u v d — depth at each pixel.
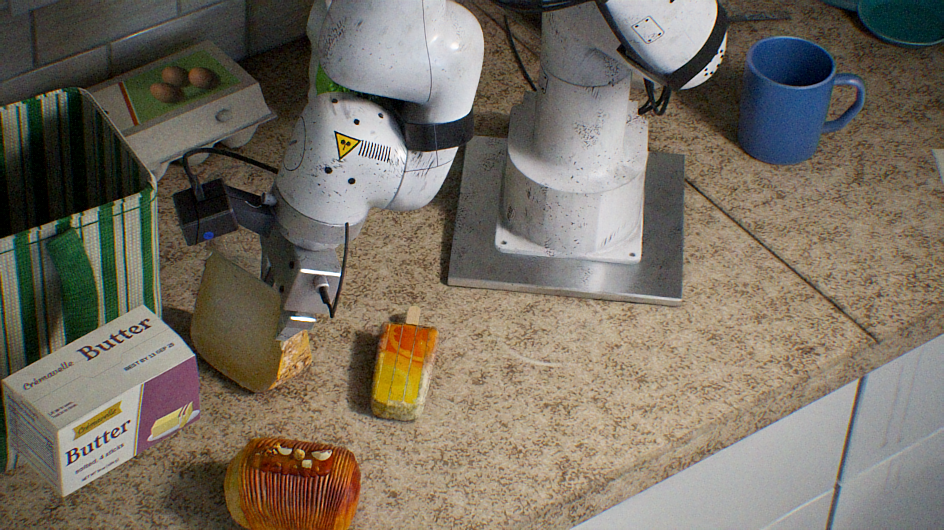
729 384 2.032
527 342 2.059
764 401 2.024
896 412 2.197
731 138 2.287
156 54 2.266
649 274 2.118
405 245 2.146
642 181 2.125
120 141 1.856
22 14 2.138
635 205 2.129
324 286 1.872
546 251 2.127
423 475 1.934
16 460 1.905
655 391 2.021
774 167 2.257
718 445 2.018
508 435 1.973
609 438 1.976
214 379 2.005
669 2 1.841
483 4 2.433
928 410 2.234
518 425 1.983
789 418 2.081
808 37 2.419
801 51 2.258
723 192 2.225
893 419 2.201
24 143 1.908
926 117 2.328
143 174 1.831
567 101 2.047
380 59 1.797
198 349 2.016
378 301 2.089
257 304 1.962
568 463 1.953
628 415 1.998
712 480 2.061
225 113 2.186
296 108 2.288
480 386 2.015
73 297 1.800
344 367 2.024
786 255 2.162
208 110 2.176
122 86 2.186
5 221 1.946
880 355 2.101
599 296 2.101
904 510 2.344
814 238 2.182
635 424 1.990
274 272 1.920
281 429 1.965
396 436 1.966
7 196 1.932
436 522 1.897
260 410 1.981
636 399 2.013
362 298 2.090
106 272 1.832
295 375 1.999
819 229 2.192
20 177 1.927
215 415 1.974
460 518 1.901
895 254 2.171
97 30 2.203
